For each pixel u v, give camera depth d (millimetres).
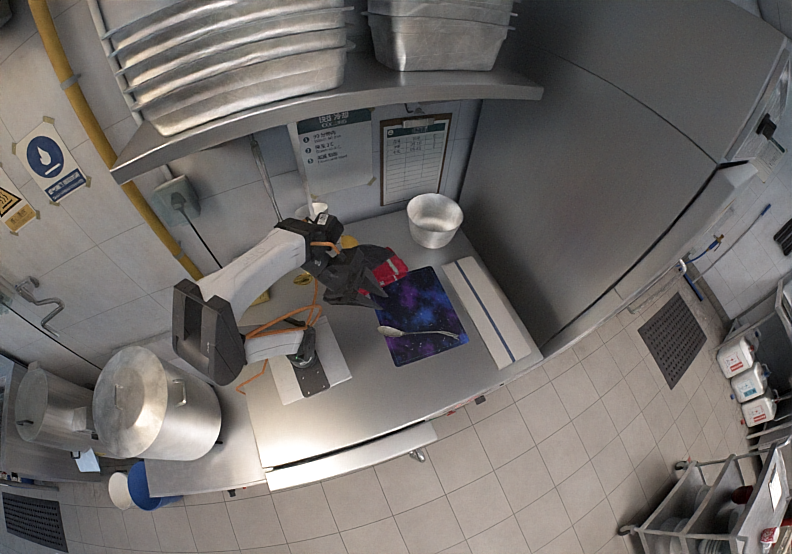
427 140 793
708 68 159
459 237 919
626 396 1421
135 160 277
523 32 451
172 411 697
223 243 821
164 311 939
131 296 800
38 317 604
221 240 808
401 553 1012
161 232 617
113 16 226
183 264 733
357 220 977
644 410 1344
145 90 225
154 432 614
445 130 782
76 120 329
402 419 605
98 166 439
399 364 679
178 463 901
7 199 301
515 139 642
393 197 943
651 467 1106
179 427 719
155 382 700
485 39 372
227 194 693
